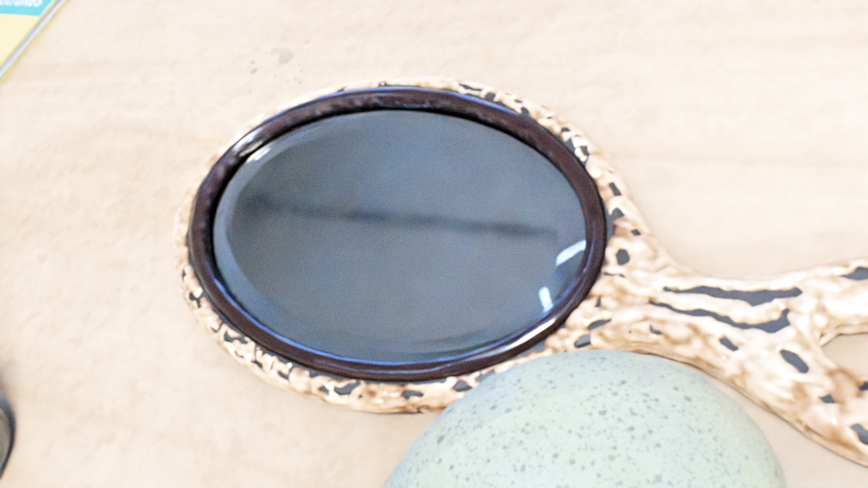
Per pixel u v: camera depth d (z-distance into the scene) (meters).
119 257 0.301
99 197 0.327
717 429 0.128
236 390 0.241
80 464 0.252
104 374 0.270
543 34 0.267
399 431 0.210
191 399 0.247
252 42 0.341
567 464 0.122
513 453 0.126
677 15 0.246
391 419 0.213
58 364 0.282
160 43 0.374
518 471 0.124
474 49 0.278
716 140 0.216
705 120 0.221
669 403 0.129
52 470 0.256
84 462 0.252
